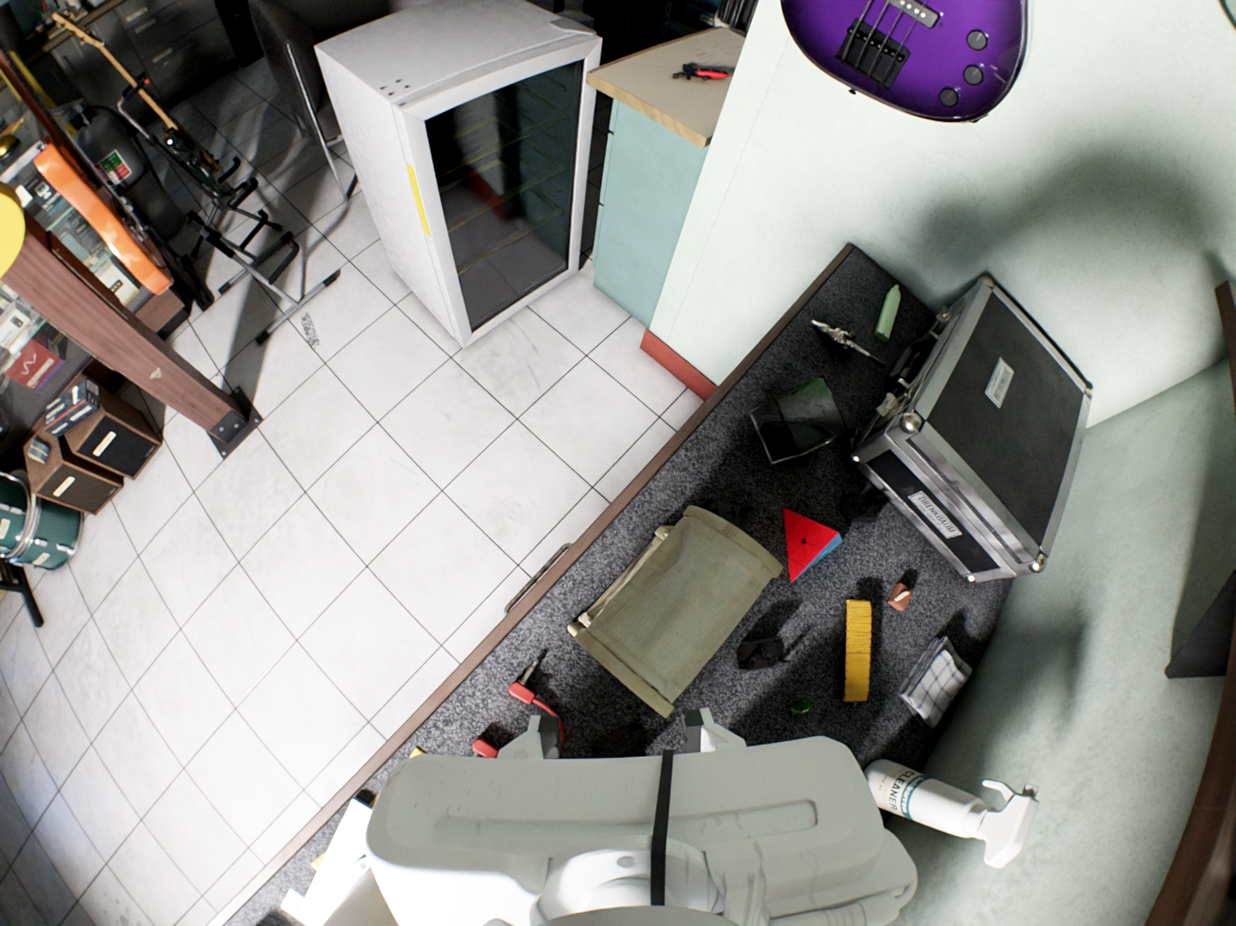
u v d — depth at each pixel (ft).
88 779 2.700
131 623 3.405
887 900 0.359
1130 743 0.909
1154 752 0.809
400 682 3.779
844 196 2.414
